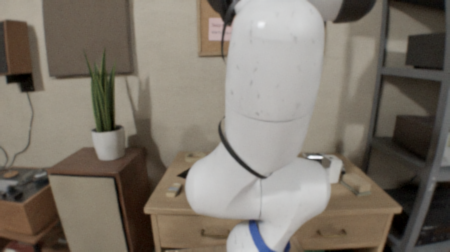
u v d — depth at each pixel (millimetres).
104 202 934
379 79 1056
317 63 216
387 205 726
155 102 1193
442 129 688
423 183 768
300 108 236
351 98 1139
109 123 1011
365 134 1187
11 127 1276
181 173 985
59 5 1030
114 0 1019
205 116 1201
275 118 238
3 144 1313
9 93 1216
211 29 1069
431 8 985
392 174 1244
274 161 282
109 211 946
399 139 995
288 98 223
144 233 1173
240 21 212
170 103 1191
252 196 351
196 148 1254
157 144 1258
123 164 986
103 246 1004
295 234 767
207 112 1195
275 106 229
